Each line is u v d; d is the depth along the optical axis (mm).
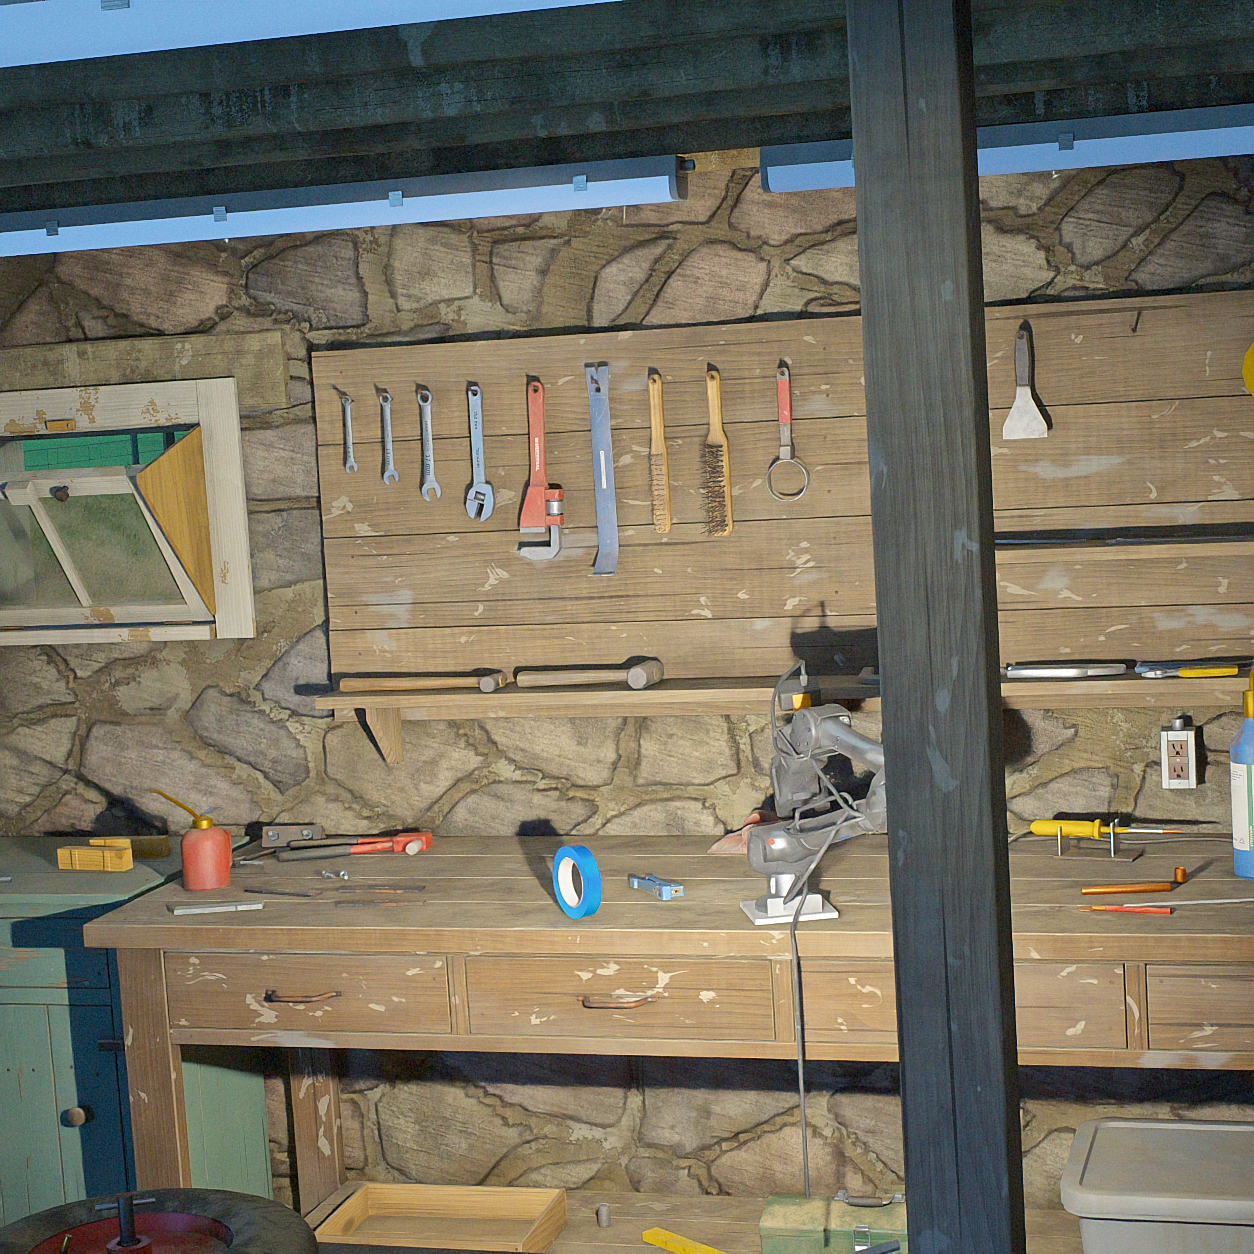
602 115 3258
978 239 1998
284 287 4618
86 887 4364
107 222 3910
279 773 4753
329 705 4501
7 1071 4413
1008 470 4239
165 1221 2517
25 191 3963
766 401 4347
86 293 4752
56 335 4775
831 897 3914
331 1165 4753
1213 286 4150
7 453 5032
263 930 3960
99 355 4734
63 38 1713
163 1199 2535
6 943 4379
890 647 1992
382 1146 4801
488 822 4630
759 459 4364
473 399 4466
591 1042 3872
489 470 4514
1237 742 3839
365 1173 4829
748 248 4366
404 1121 4767
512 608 4535
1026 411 4172
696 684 4363
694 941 3749
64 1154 4401
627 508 4446
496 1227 4445
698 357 4373
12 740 4912
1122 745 4287
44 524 4641
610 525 4430
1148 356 4147
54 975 4359
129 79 2581
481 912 3962
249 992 4036
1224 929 3546
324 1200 4767
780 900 3765
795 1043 3775
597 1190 4687
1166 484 4165
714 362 4365
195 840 4267
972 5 2327
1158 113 3430
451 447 4530
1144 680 4068
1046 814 4325
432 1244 4230
